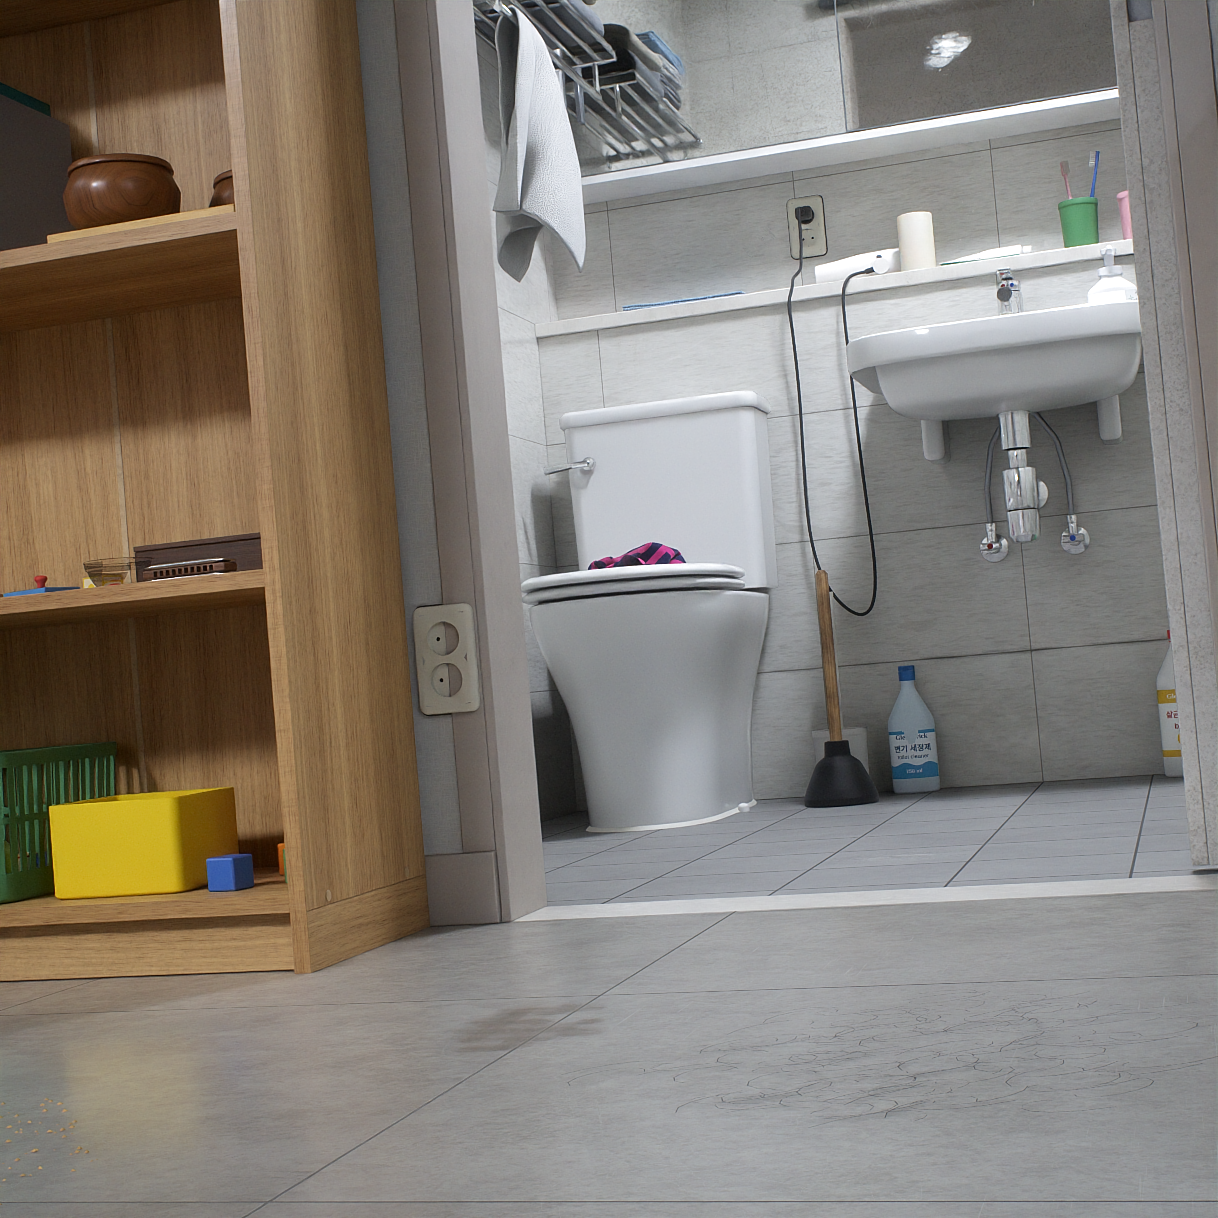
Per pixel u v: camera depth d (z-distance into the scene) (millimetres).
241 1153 1124
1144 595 3545
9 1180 1105
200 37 2240
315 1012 1617
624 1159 1034
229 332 2224
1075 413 3585
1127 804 2963
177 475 2242
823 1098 1139
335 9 2129
